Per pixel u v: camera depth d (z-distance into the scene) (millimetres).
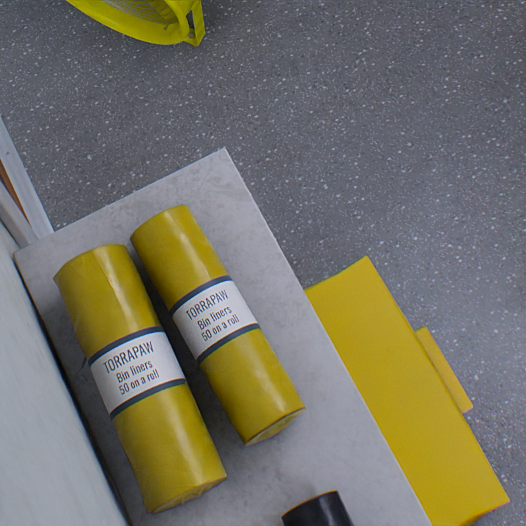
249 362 981
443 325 2306
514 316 2303
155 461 950
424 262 2358
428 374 1671
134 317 999
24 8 2656
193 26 2606
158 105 2537
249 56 2567
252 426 965
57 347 1054
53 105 2555
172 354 1002
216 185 1103
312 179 2444
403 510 979
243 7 2616
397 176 2433
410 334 1695
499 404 2240
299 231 2402
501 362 2271
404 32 2563
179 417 964
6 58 2609
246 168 2465
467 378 2263
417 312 2320
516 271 2338
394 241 2379
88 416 1028
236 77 2549
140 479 959
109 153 2501
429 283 2341
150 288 1069
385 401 1661
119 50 2596
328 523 937
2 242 1074
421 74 2520
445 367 1692
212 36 2593
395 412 1654
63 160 2502
